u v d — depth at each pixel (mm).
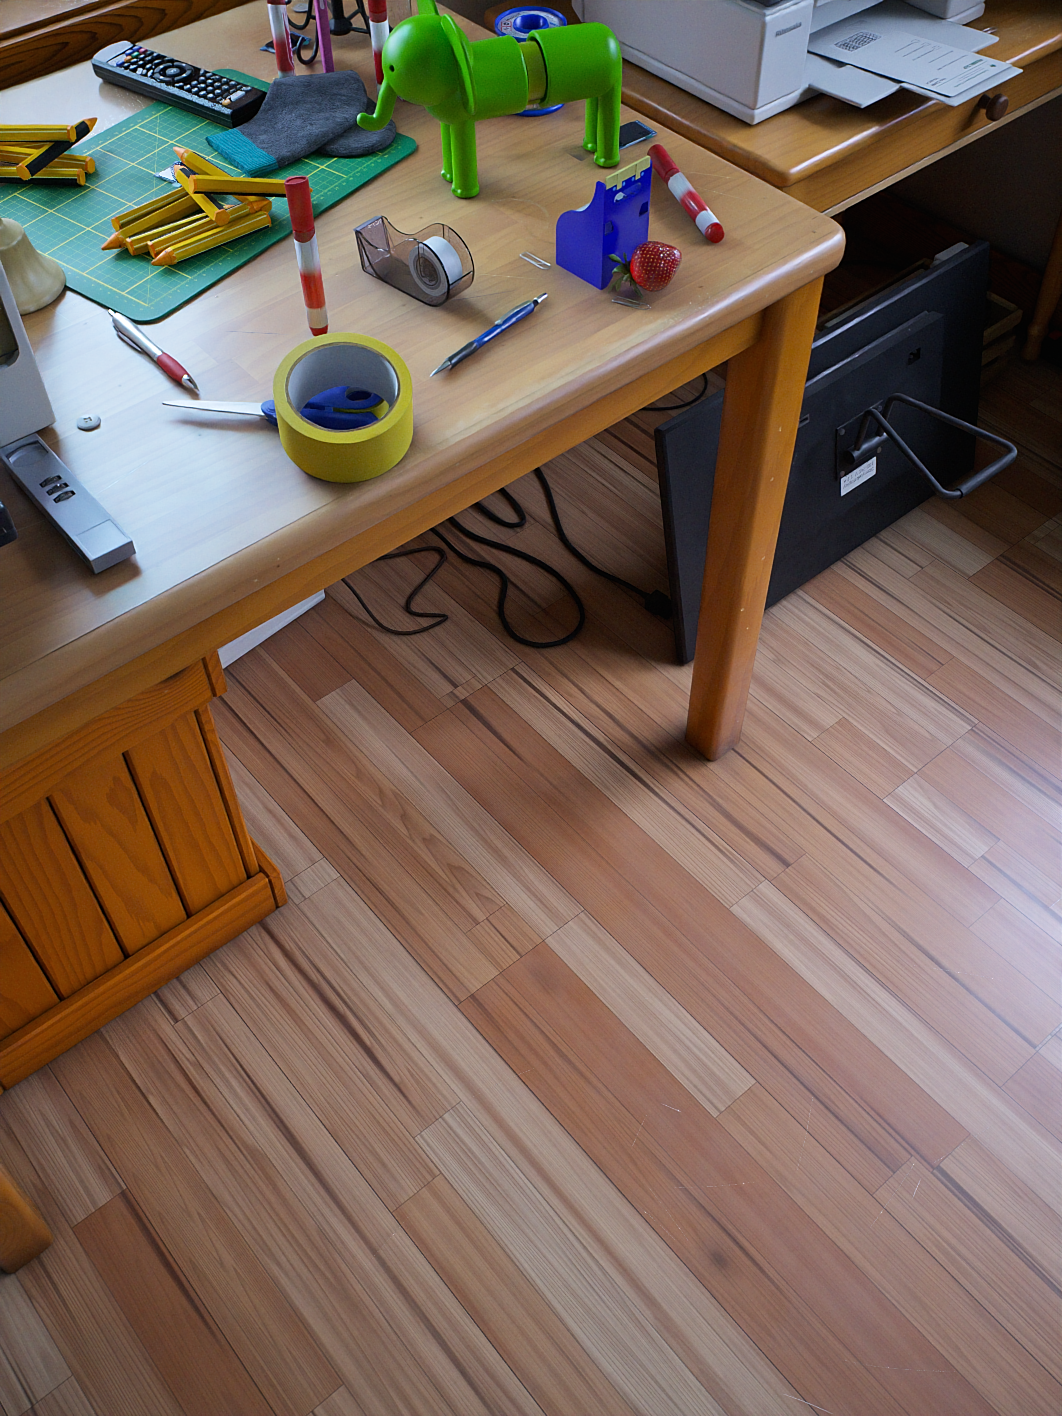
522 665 1876
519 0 1750
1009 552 2000
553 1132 1457
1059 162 2152
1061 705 1817
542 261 1180
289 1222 1401
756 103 1514
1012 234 2287
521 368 1089
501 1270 1368
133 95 1382
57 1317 1346
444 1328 1334
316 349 996
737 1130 1456
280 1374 1310
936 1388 1294
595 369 1089
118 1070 1510
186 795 1417
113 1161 1445
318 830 1708
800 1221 1394
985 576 1970
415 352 1104
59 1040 1502
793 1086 1486
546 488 2095
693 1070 1499
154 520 983
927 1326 1329
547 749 1783
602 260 1133
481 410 1056
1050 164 2166
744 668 1647
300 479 1009
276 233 1212
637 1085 1489
